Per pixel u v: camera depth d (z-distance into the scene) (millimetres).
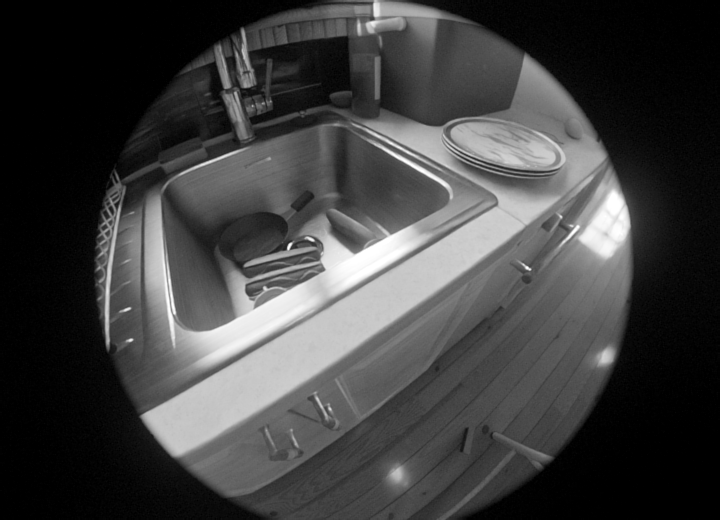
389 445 844
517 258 531
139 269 259
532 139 387
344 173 568
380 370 398
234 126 428
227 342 194
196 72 387
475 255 250
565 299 1204
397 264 244
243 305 416
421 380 994
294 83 520
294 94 537
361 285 228
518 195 318
